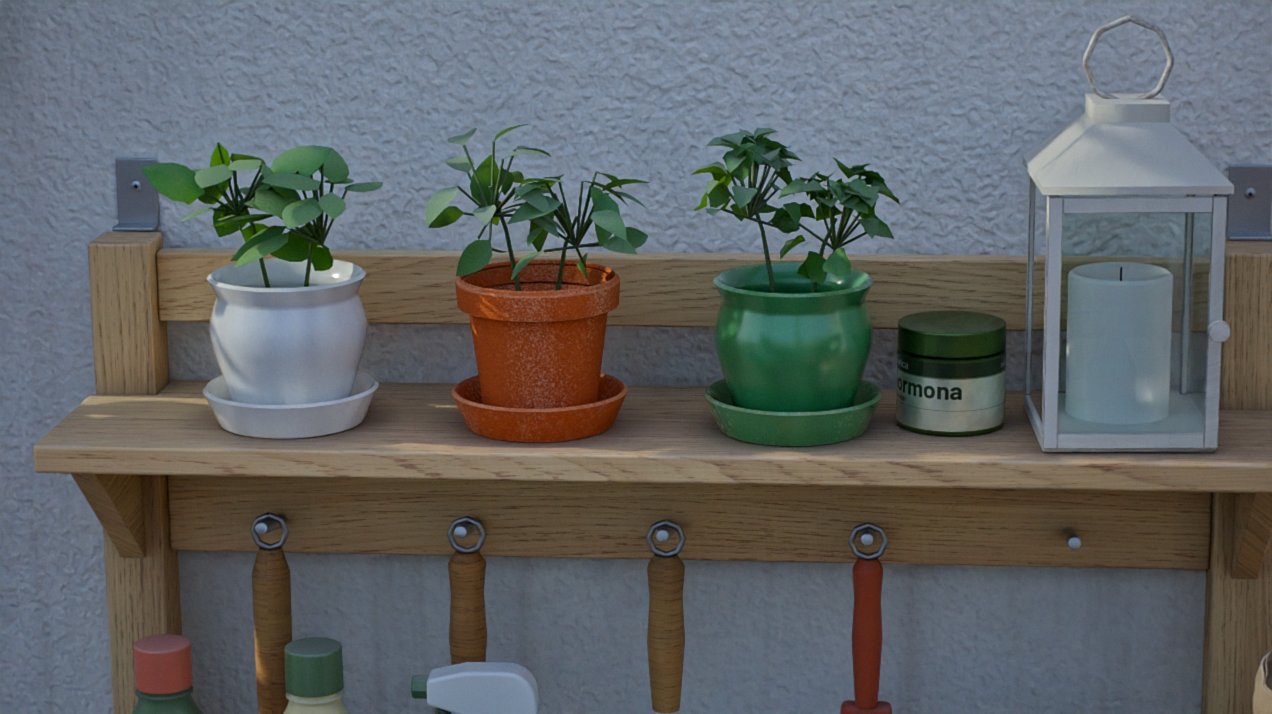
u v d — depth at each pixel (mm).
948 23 2006
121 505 2020
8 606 2173
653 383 2086
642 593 2124
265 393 1930
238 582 2152
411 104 2055
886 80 2020
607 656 2138
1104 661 2103
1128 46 1998
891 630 2113
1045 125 2016
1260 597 2016
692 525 2061
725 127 2038
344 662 2158
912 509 2043
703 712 2141
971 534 2044
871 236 1873
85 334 2118
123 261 2036
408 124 2059
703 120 2038
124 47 2065
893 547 2051
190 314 2060
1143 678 2103
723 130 2039
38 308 2116
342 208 1892
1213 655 2029
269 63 2058
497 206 1918
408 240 2078
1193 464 1854
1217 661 2030
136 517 2060
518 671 1970
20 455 2144
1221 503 2003
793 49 2021
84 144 2084
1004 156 2024
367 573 2140
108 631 2170
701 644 2129
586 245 1909
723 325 1909
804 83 2025
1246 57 1993
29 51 2072
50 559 2161
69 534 2155
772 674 2129
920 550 2050
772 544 2059
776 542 2058
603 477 1892
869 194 1870
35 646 2179
